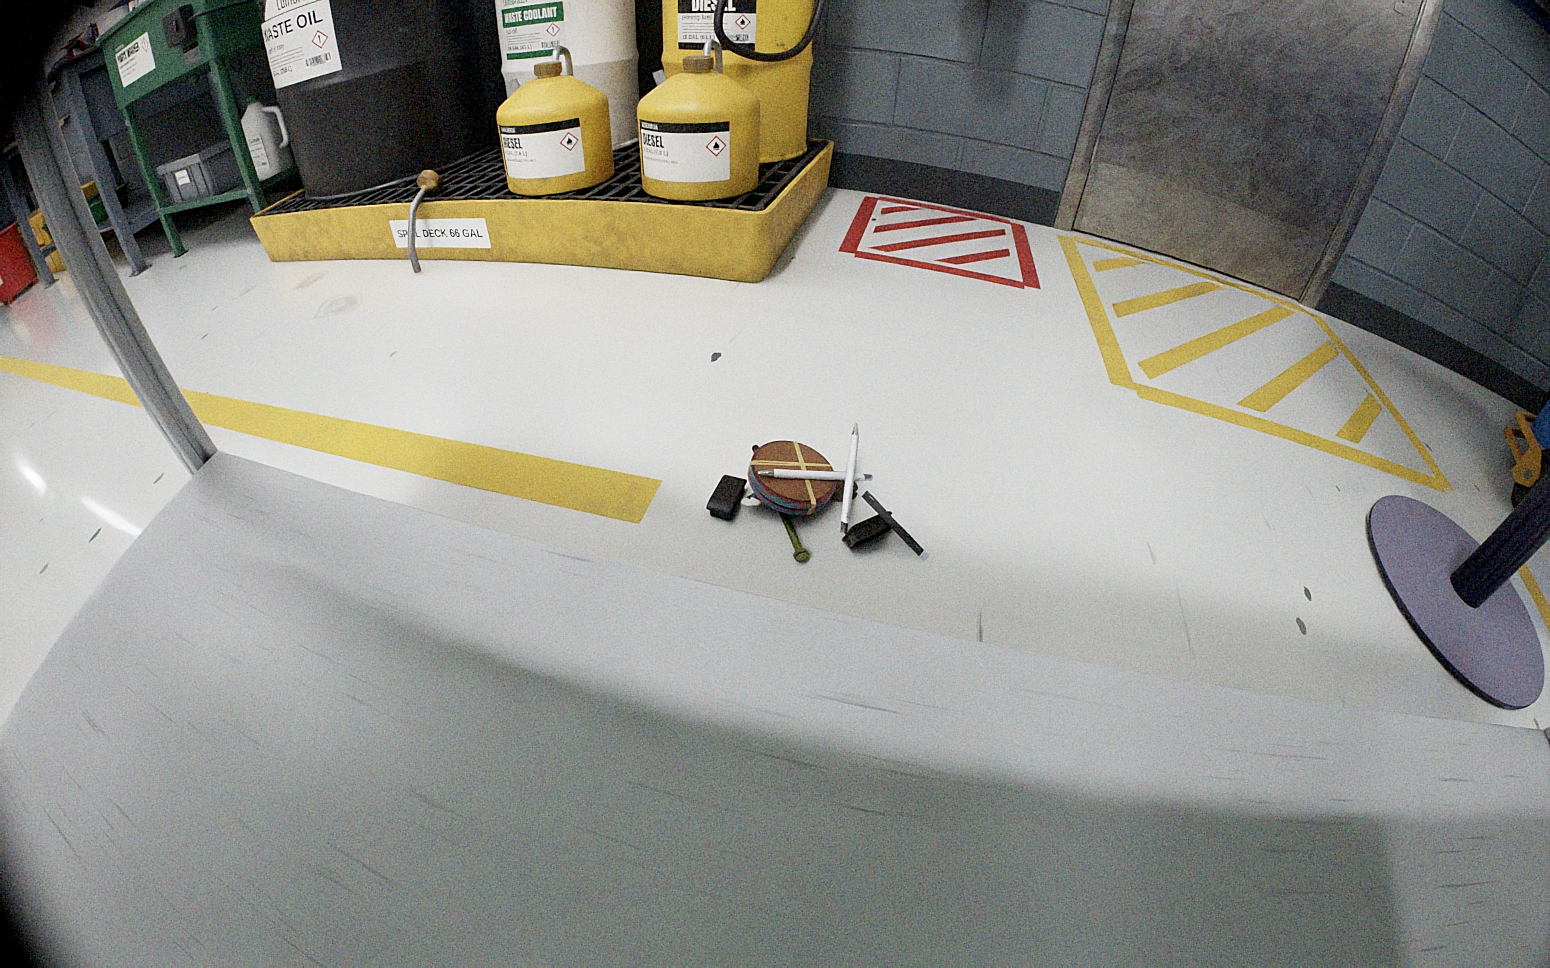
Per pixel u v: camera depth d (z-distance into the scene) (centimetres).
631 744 27.0
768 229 102.3
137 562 29.8
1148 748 28.1
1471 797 24.3
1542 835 21.1
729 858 23.8
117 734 21.3
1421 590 65.0
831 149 142.6
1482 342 126.5
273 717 24.8
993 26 117.0
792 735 28.1
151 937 15.0
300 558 32.2
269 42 82.0
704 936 21.4
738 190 102.6
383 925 19.3
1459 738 27.4
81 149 92.1
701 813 25.1
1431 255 117.2
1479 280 114.4
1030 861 24.2
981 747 28.1
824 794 26.1
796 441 71.9
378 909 19.8
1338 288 136.7
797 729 28.3
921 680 30.6
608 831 24.0
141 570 29.5
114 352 27.6
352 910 19.4
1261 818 25.1
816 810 25.6
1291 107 108.5
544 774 25.5
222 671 25.9
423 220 108.0
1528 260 101.4
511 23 100.8
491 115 154.2
